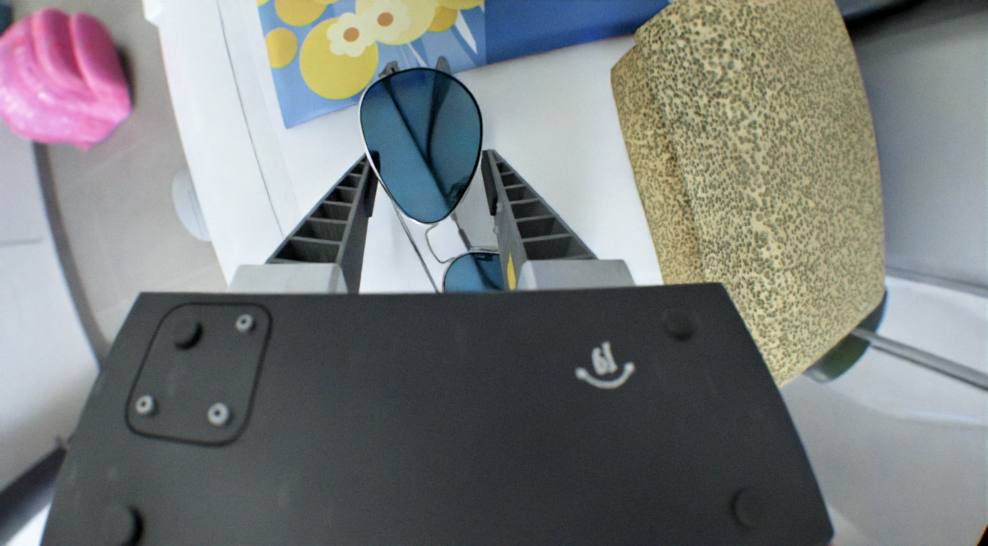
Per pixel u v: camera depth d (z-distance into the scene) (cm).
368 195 12.2
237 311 6.2
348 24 14.2
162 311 6.1
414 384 5.4
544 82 15.4
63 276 88.2
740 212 9.6
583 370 5.5
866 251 9.2
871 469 35.0
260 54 14.4
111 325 98.6
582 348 5.8
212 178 15.3
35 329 72.7
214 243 17.7
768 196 8.7
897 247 9.8
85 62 64.6
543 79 15.4
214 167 15.1
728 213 10.2
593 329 6.1
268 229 15.7
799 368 9.7
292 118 14.6
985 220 5.3
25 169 78.0
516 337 6.0
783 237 8.8
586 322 6.2
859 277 9.3
